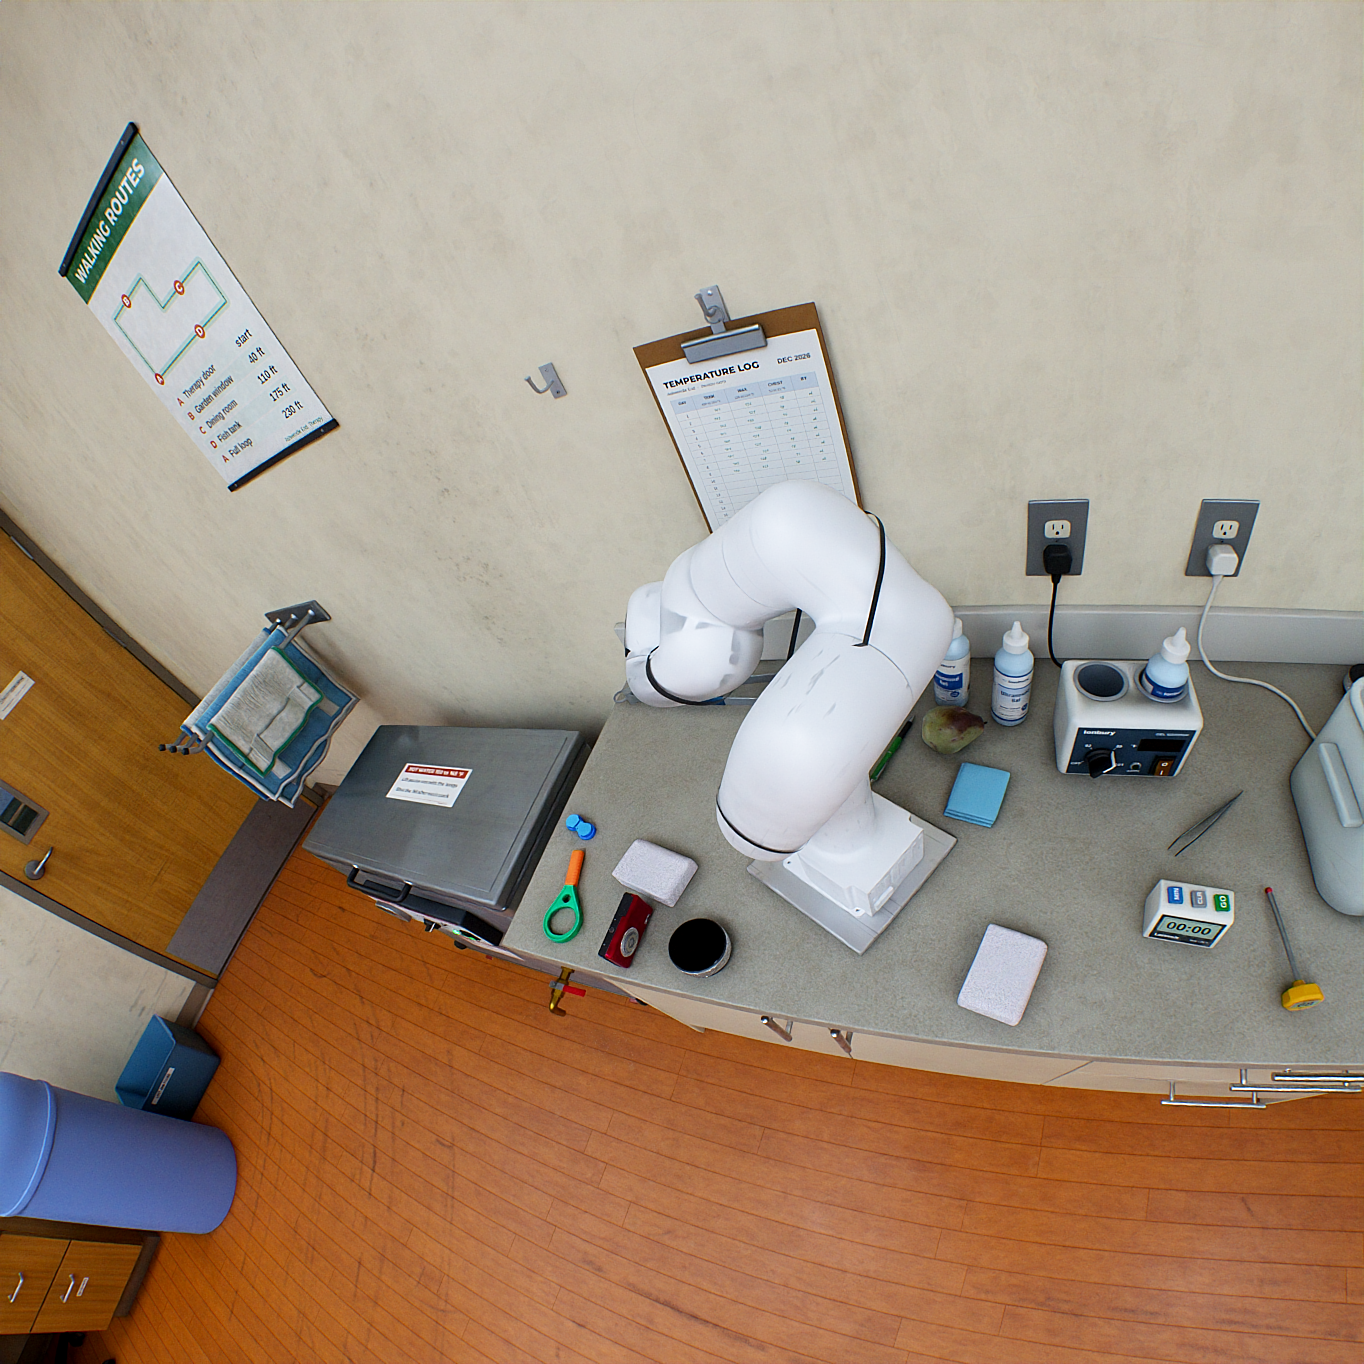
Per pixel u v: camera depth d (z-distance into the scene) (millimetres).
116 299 678
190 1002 2109
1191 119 259
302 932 2264
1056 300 447
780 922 715
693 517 849
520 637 1228
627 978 734
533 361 694
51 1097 1123
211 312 691
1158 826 597
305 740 1465
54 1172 987
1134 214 347
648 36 337
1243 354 398
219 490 1083
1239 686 654
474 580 1115
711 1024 1249
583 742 1201
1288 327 353
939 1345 791
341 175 495
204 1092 1833
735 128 403
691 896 784
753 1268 1034
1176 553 616
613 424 750
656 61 357
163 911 2048
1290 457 451
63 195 504
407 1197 1370
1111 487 589
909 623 330
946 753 761
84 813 1765
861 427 652
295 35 343
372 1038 1796
